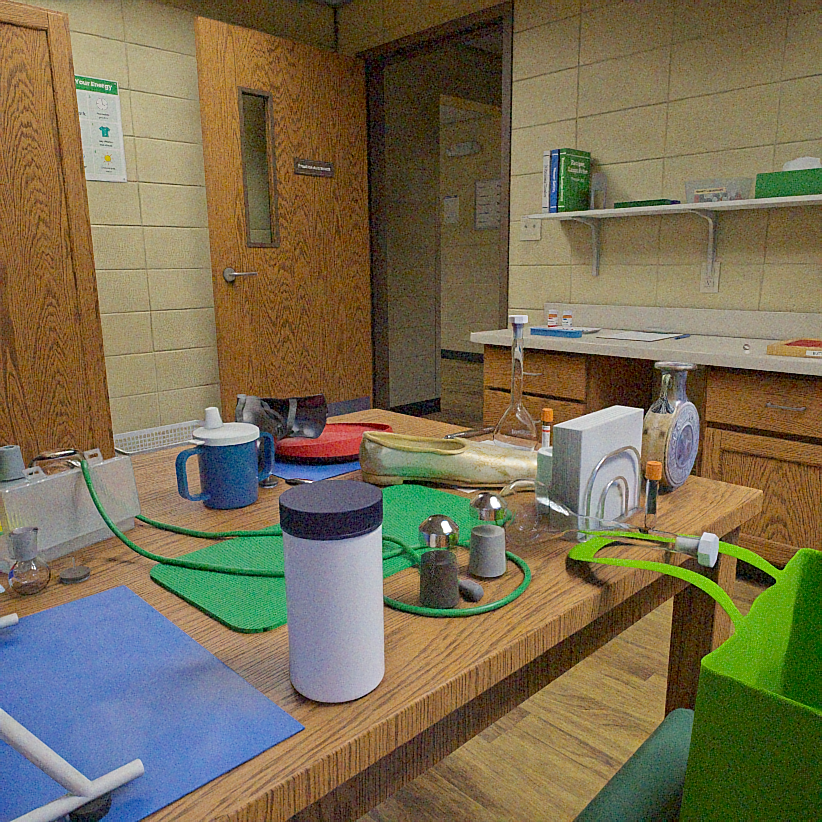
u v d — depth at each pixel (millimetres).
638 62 2731
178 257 3511
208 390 3735
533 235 3204
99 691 506
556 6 2945
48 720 474
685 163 2662
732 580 960
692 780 559
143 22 3229
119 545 776
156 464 1091
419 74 4428
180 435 3604
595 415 812
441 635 581
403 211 4506
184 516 863
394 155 4385
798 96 2356
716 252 2632
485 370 2914
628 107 2789
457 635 581
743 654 612
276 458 1110
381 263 4150
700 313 2692
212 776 421
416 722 498
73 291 2693
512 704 656
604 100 2857
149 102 3301
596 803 772
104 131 3177
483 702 622
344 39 3909
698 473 2339
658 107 2703
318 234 3735
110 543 781
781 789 511
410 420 1379
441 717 518
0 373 2561
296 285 3680
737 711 526
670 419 896
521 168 3199
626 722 1615
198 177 3522
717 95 2541
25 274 2569
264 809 412
